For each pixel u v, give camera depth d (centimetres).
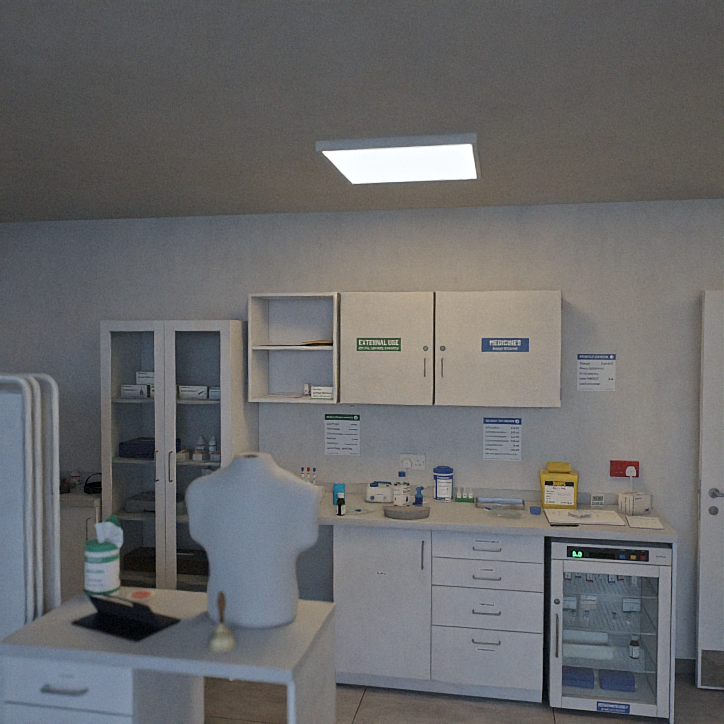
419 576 358.5
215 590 226.5
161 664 201.8
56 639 214.2
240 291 432.3
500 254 402.0
